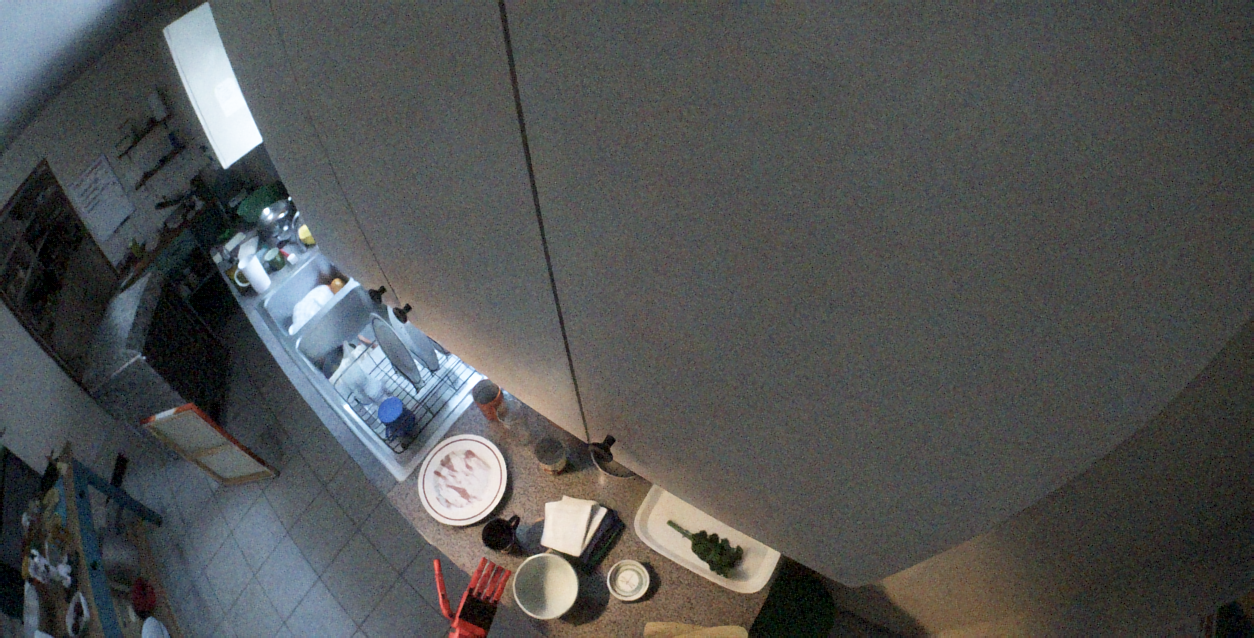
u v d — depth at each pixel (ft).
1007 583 2.499
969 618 3.244
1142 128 0.219
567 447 3.803
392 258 1.821
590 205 0.863
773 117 0.532
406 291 2.017
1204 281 0.220
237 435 6.965
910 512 0.922
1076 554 1.813
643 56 0.571
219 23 1.353
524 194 0.959
